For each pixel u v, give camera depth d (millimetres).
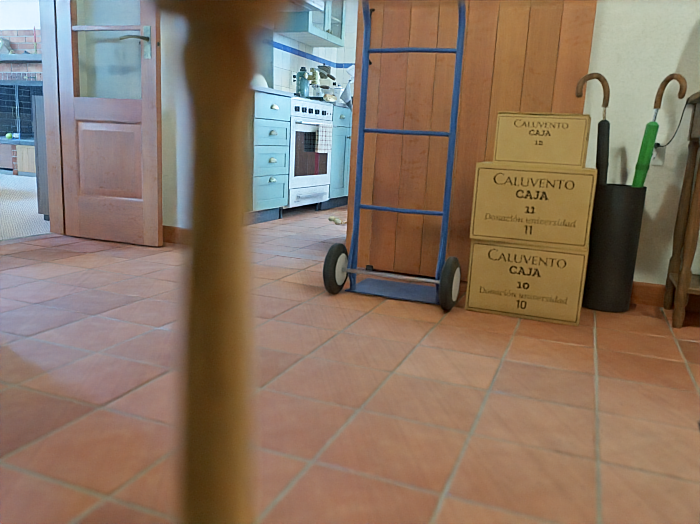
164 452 1138
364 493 1040
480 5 2459
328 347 1764
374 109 2691
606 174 2285
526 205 2100
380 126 2694
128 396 1369
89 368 1514
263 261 2928
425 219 2692
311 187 4749
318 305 2201
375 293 2384
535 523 982
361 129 2286
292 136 4346
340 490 1045
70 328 1810
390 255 2780
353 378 1542
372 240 2799
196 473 295
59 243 3094
